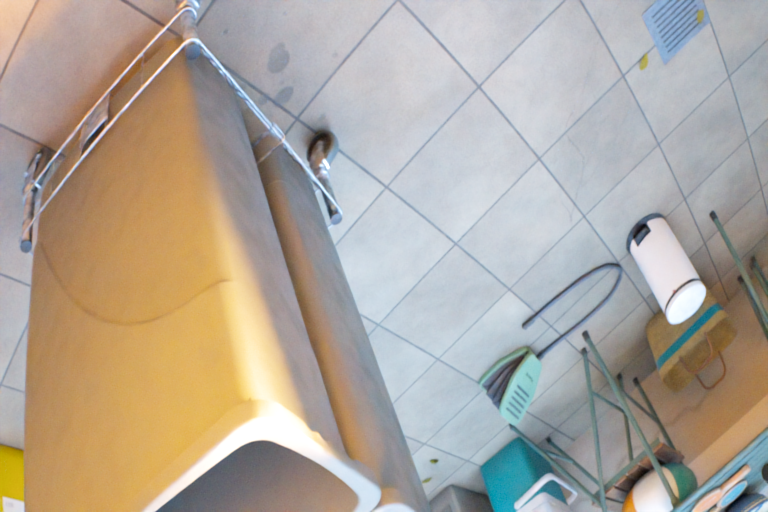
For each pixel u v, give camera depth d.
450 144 1.646
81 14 1.037
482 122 1.624
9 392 1.654
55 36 1.042
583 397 2.943
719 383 2.797
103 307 0.867
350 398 0.989
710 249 2.433
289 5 1.214
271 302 0.836
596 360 2.741
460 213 1.844
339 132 1.503
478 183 1.781
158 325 0.779
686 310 2.104
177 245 0.822
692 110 1.815
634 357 2.851
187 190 0.853
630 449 2.821
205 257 0.788
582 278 2.260
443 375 2.408
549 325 2.420
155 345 0.770
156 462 0.709
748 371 2.708
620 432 3.097
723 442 2.744
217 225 0.815
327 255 1.217
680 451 2.879
